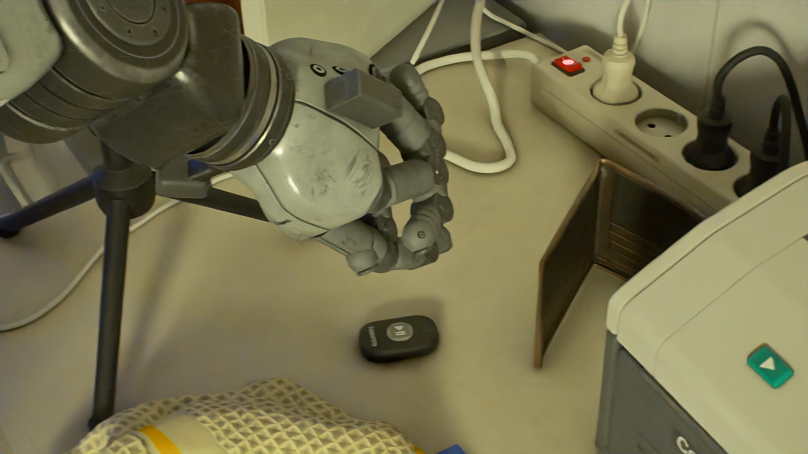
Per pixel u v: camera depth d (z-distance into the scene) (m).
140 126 0.537
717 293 0.659
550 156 0.998
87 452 0.733
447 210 0.643
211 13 0.537
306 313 0.862
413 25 1.164
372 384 0.808
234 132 0.551
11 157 1.232
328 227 0.604
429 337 0.826
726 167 0.915
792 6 0.895
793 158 0.948
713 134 0.902
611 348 0.701
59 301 0.875
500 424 0.779
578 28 1.132
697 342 0.647
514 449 0.763
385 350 0.818
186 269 0.901
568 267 0.819
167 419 0.715
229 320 0.858
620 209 0.845
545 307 0.790
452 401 0.795
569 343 0.833
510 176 0.979
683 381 0.644
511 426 0.778
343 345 0.837
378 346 0.820
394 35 1.146
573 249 0.820
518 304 0.864
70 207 0.870
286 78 0.567
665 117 0.981
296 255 0.910
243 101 0.537
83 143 1.027
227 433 0.710
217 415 0.719
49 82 0.485
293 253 0.912
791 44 0.909
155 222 0.944
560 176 0.977
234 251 0.915
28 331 0.854
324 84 0.585
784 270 0.652
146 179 0.816
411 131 0.641
